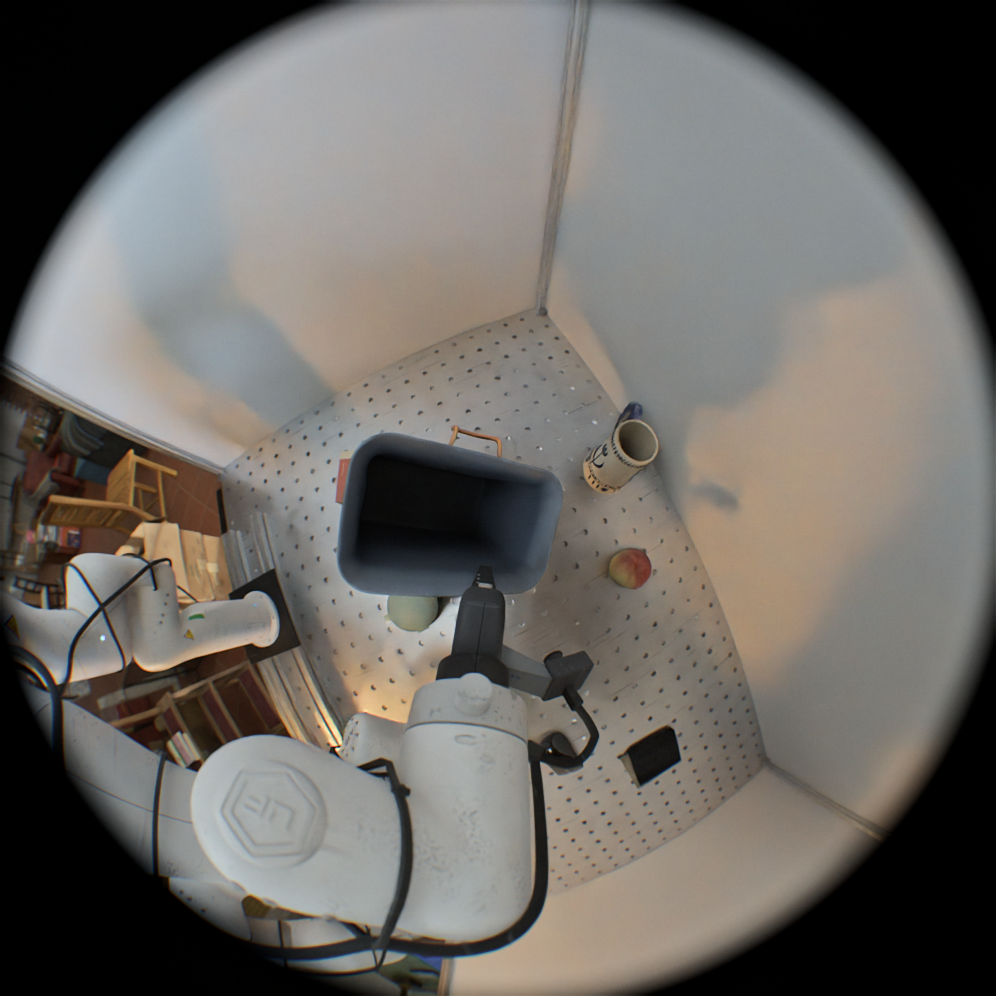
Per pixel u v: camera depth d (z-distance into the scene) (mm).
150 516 1109
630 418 479
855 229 74
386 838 56
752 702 473
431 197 335
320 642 523
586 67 138
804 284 160
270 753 64
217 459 575
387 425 639
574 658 190
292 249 300
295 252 308
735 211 177
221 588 996
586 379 668
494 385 662
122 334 186
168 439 412
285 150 158
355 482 203
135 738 649
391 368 677
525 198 395
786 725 353
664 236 287
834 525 232
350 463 194
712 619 533
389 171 263
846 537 215
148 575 222
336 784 68
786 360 229
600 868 363
